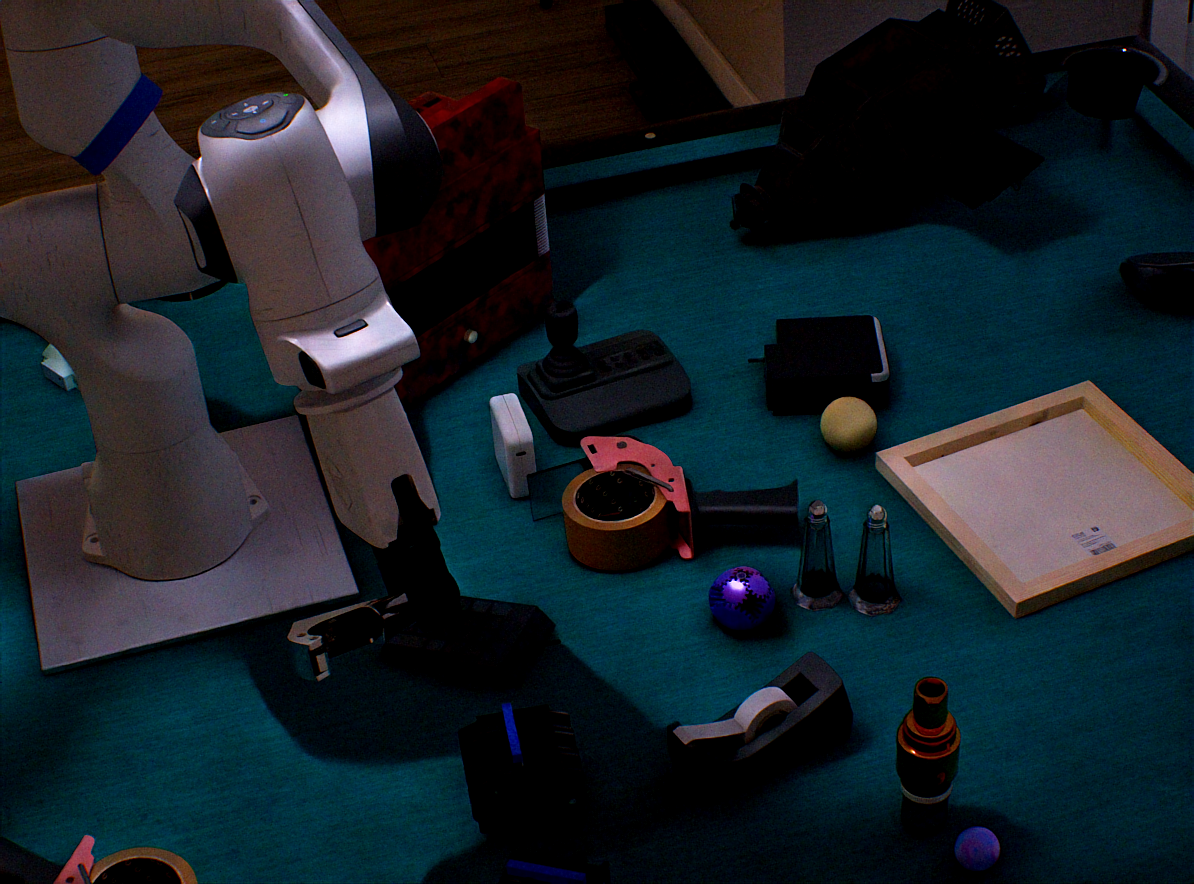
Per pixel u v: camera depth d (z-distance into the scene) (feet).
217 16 4.837
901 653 6.007
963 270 7.623
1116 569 6.166
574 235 8.006
